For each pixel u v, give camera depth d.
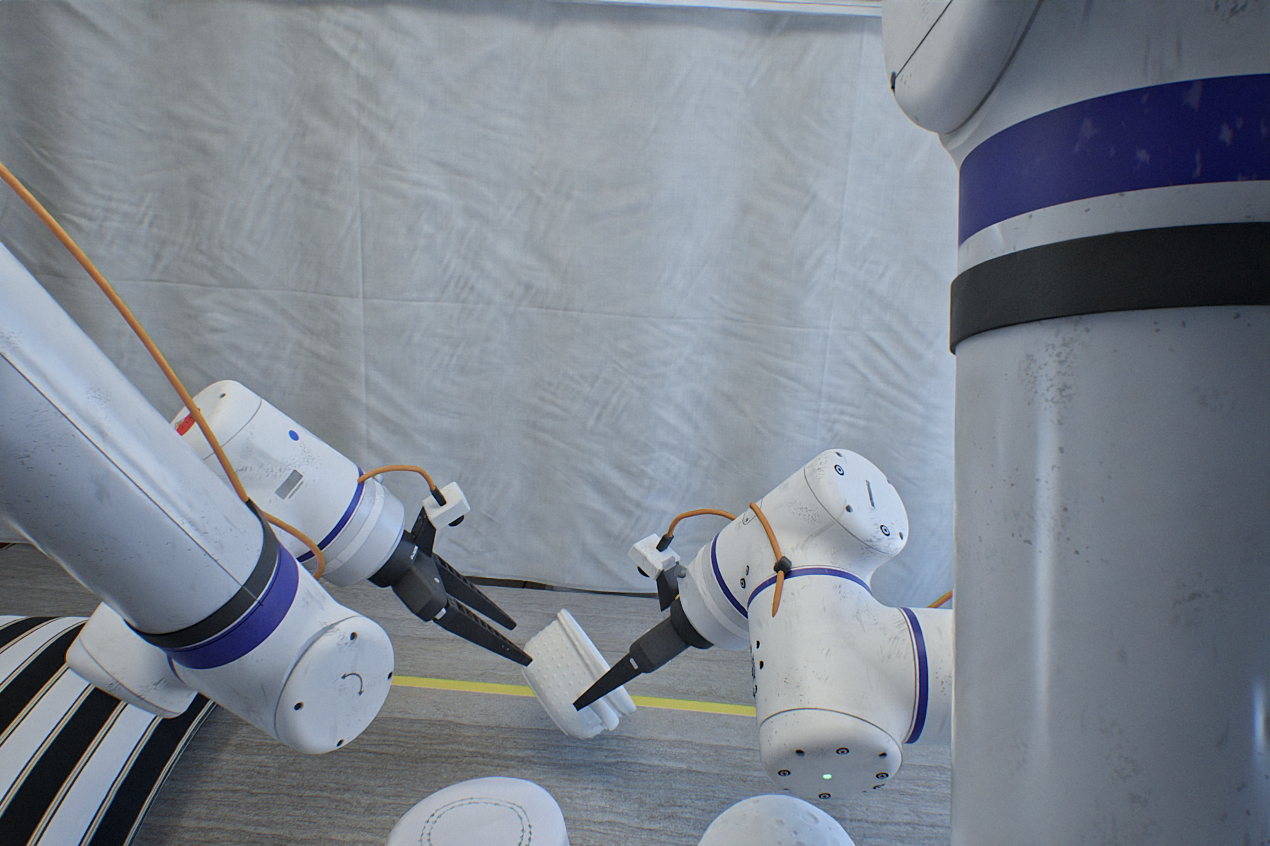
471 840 0.870
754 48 1.276
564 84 1.302
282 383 1.448
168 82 1.335
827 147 1.292
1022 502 0.278
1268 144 0.250
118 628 0.772
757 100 1.294
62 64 1.325
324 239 1.374
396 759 1.107
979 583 0.293
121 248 1.398
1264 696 0.239
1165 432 0.252
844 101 1.275
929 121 0.328
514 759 1.117
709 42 1.272
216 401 0.815
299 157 1.350
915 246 1.326
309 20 1.295
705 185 1.327
